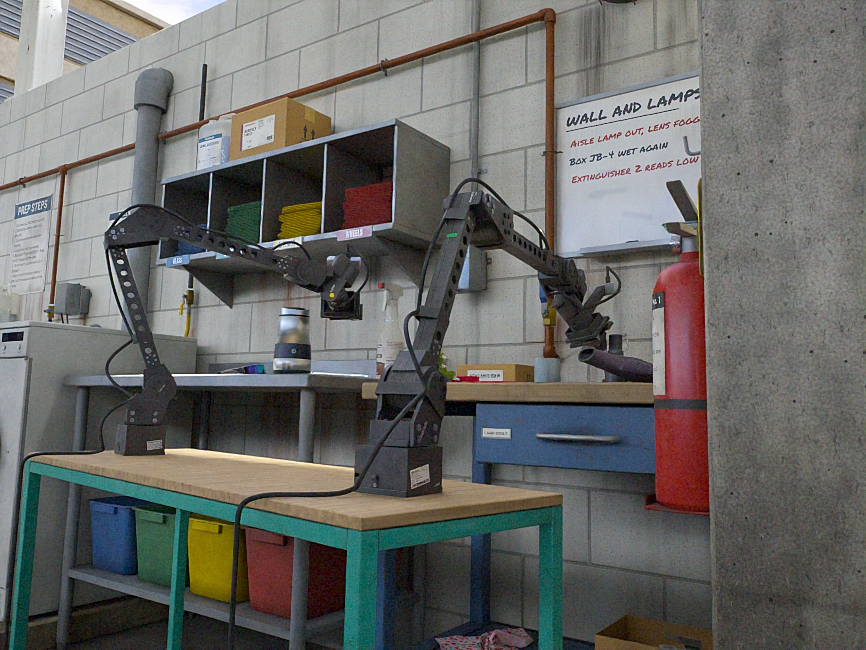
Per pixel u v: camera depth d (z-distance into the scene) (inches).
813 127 34.14
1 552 93.00
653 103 79.64
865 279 32.20
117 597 105.86
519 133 89.69
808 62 34.60
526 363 85.47
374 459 40.63
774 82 35.38
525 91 89.89
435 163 92.33
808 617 31.96
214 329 119.13
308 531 34.71
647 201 78.75
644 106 80.20
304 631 71.09
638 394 55.22
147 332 66.40
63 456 61.16
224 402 115.61
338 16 110.75
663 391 44.77
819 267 33.31
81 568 95.30
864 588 30.90
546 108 85.53
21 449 93.94
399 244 91.53
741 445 34.35
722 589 34.10
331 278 74.15
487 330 89.07
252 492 39.81
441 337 45.09
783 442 33.33
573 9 87.32
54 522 96.87
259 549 77.66
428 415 41.38
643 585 74.76
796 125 34.58
